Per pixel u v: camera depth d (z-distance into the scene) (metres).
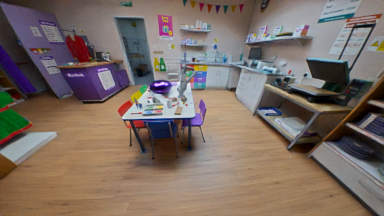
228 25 2.942
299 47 1.686
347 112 1.089
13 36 2.270
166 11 2.630
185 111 1.096
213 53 3.327
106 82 2.481
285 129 1.503
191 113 1.066
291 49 1.825
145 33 5.467
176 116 1.007
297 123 1.520
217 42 3.167
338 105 1.134
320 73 1.193
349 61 1.126
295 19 1.712
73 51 2.853
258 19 2.618
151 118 0.966
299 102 1.243
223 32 3.031
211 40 3.120
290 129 1.427
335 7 1.193
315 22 1.430
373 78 0.944
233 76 3.209
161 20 2.722
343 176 0.956
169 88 1.421
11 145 1.170
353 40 1.075
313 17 1.448
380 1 0.847
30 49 1.952
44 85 3.005
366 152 0.859
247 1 2.666
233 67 3.050
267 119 1.773
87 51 2.805
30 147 1.171
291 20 1.783
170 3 2.548
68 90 2.781
